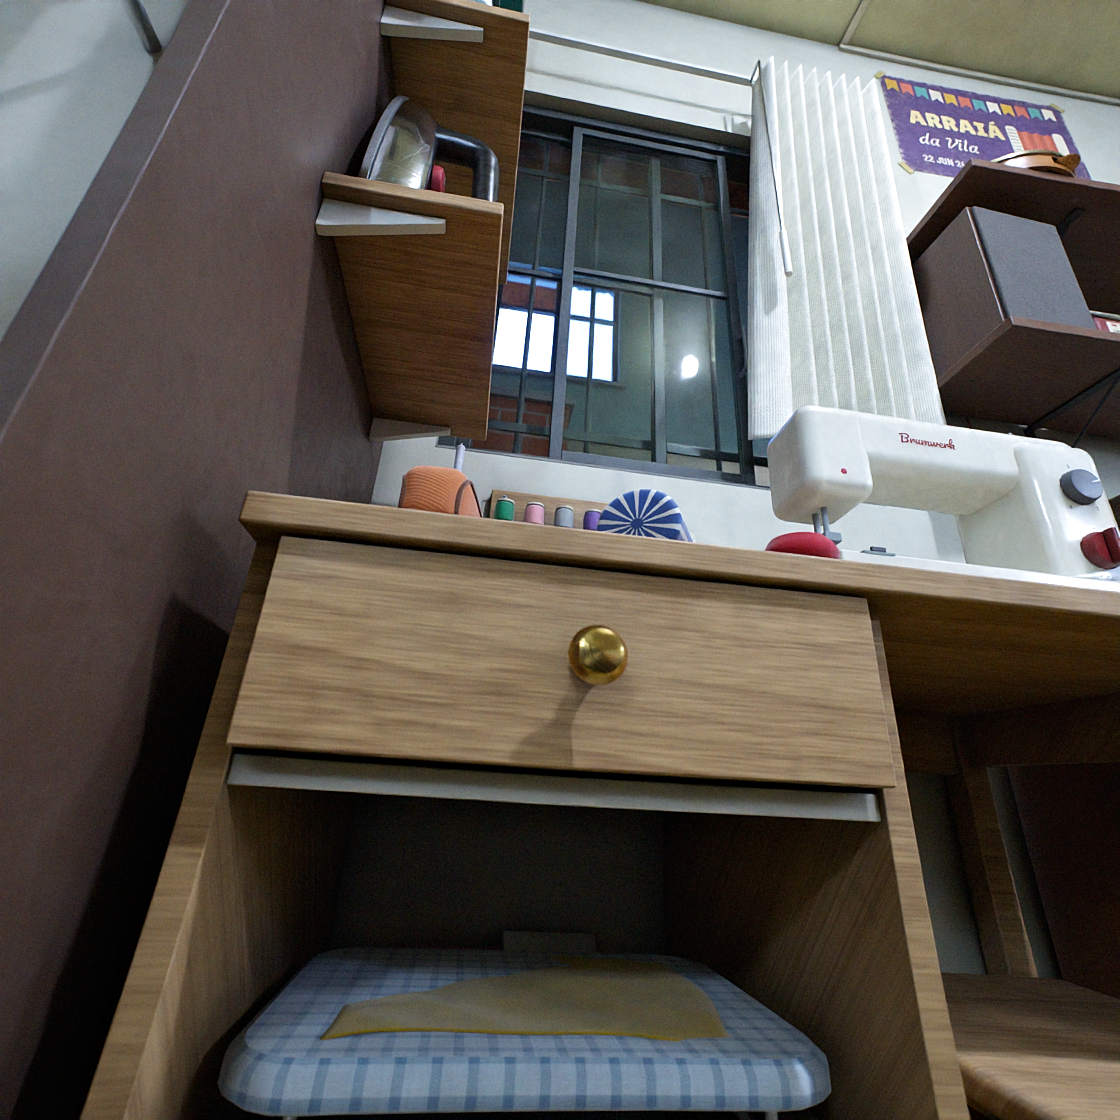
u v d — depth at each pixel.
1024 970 0.735
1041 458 0.698
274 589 0.346
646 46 1.530
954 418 1.170
